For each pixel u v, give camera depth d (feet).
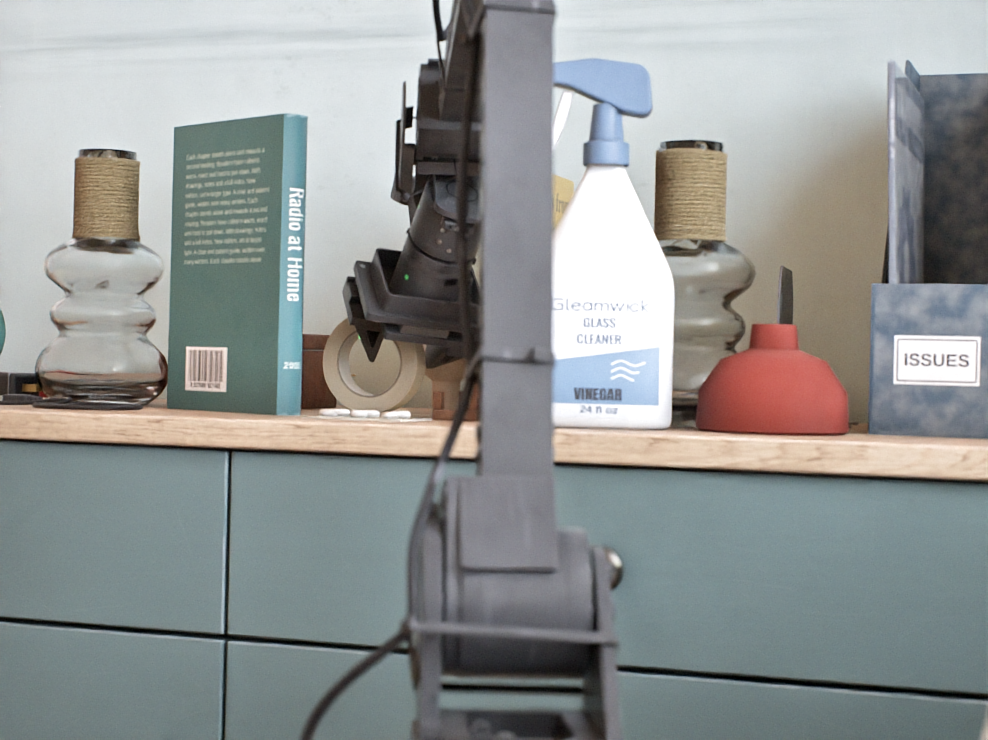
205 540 4.296
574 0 5.478
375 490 4.161
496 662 2.525
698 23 5.358
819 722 3.842
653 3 5.401
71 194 6.018
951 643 3.757
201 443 4.271
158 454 4.336
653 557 3.956
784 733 3.865
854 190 5.214
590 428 4.162
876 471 3.781
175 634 4.355
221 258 4.693
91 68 5.997
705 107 5.351
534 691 2.670
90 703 4.391
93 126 5.993
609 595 2.532
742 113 5.316
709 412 4.129
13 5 6.091
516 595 2.501
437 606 2.480
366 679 4.166
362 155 5.692
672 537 3.943
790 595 3.862
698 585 3.924
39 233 6.056
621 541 3.978
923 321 4.186
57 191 6.035
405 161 4.383
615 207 4.183
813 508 3.847
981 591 3.739
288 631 4.228
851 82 5.218
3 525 4.469
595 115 4.211
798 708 3.856
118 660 4.368
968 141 4.923
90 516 4.393
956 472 3.730
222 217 4.693
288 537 4.229
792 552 3.861
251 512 4.259
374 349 4.787
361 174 5.693
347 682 2.496
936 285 4.176
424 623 2.446
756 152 5.303
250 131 4.615
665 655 3.946
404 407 5.645
